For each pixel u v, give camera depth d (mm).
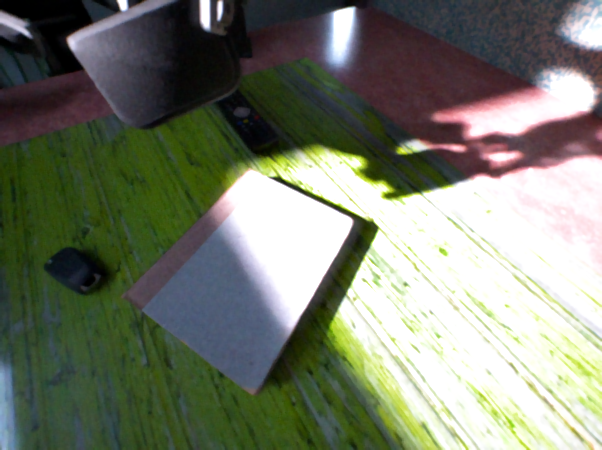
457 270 332
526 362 275
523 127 509
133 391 250
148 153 431
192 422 238
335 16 788
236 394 251
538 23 550
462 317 299
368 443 234
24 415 237
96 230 347
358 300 306
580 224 382
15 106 492
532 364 274
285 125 484
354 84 576
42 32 1167
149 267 320
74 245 333
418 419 245
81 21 1211
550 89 581
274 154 440
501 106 547
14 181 388
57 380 253
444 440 237
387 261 336
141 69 198
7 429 231
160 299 274
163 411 242
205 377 258
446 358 275
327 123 492
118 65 194
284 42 679
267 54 640
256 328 261
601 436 243
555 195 412
